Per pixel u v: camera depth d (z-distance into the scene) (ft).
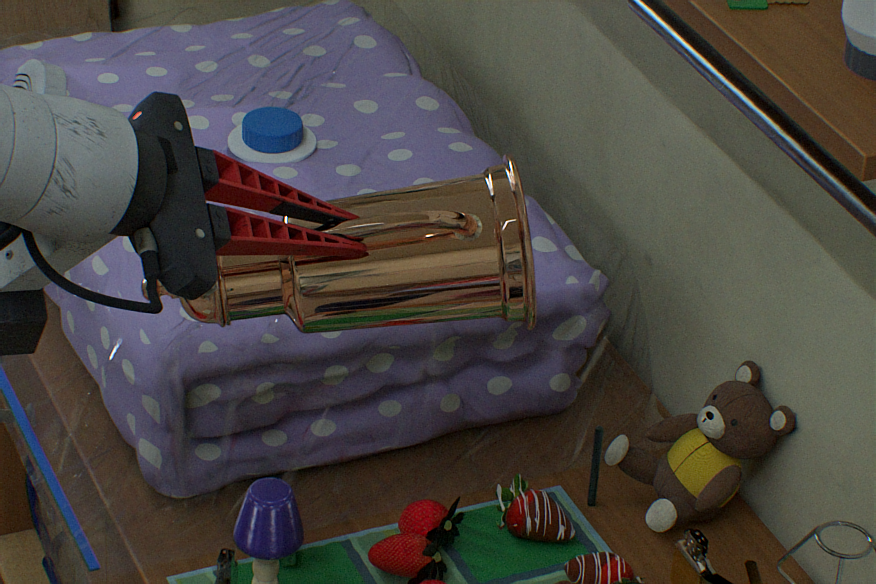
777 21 4.886
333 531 5.918
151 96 4.498
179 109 4.504
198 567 5.781
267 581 5.261
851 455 5.651
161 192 4.323
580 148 6.692
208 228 4.406
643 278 6.480
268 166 6.355
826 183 5.004
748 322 5.991
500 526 5.912
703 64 5.397
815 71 4.714
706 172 6.051
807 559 5.933
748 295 5.967
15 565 7.944
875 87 4.671
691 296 6.245
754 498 6.128
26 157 4.097
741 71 4.809
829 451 5.741
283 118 6.449
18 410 6.240
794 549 5.165
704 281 6.165
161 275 4.374
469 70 7.303
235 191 4.561
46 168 4.128
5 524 8.053
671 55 6.109
